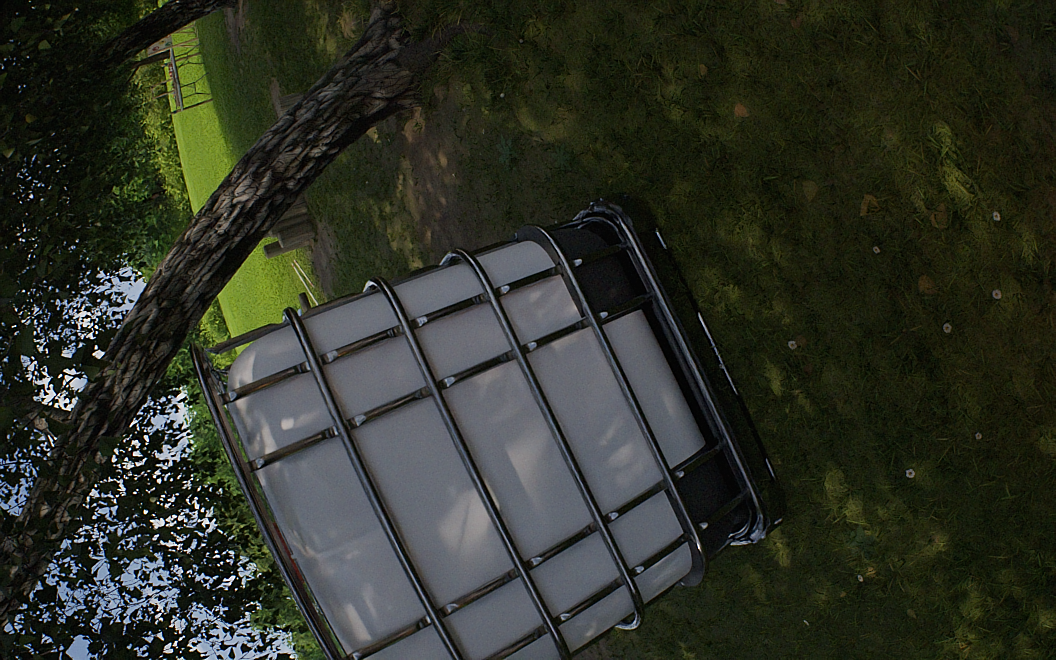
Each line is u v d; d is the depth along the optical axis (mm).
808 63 1091
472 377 1356
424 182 2901
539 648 1268
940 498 1160
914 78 911
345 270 4934
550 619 1254
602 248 1604
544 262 1519
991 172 852
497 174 2290
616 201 1643
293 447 1161
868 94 1009
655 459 1462
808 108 1137
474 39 2072
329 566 1166
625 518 1420
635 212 1623
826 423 1398
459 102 2332
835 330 1288
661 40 1387
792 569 1670
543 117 1913
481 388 1370
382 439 1258
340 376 1257
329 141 2321
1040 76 686
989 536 1055
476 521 1288
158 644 967
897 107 968
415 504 1249
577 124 1785
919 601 1274
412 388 1311
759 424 1601
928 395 1126
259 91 5895
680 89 1405
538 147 1999
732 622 2031
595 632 1354
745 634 1986
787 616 1755
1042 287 830
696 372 1562
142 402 1873
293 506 1178
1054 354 839
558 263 1527
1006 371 946
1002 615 1038
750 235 1403
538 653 1268
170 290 1899
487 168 2337
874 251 1107
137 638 1077
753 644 1964
